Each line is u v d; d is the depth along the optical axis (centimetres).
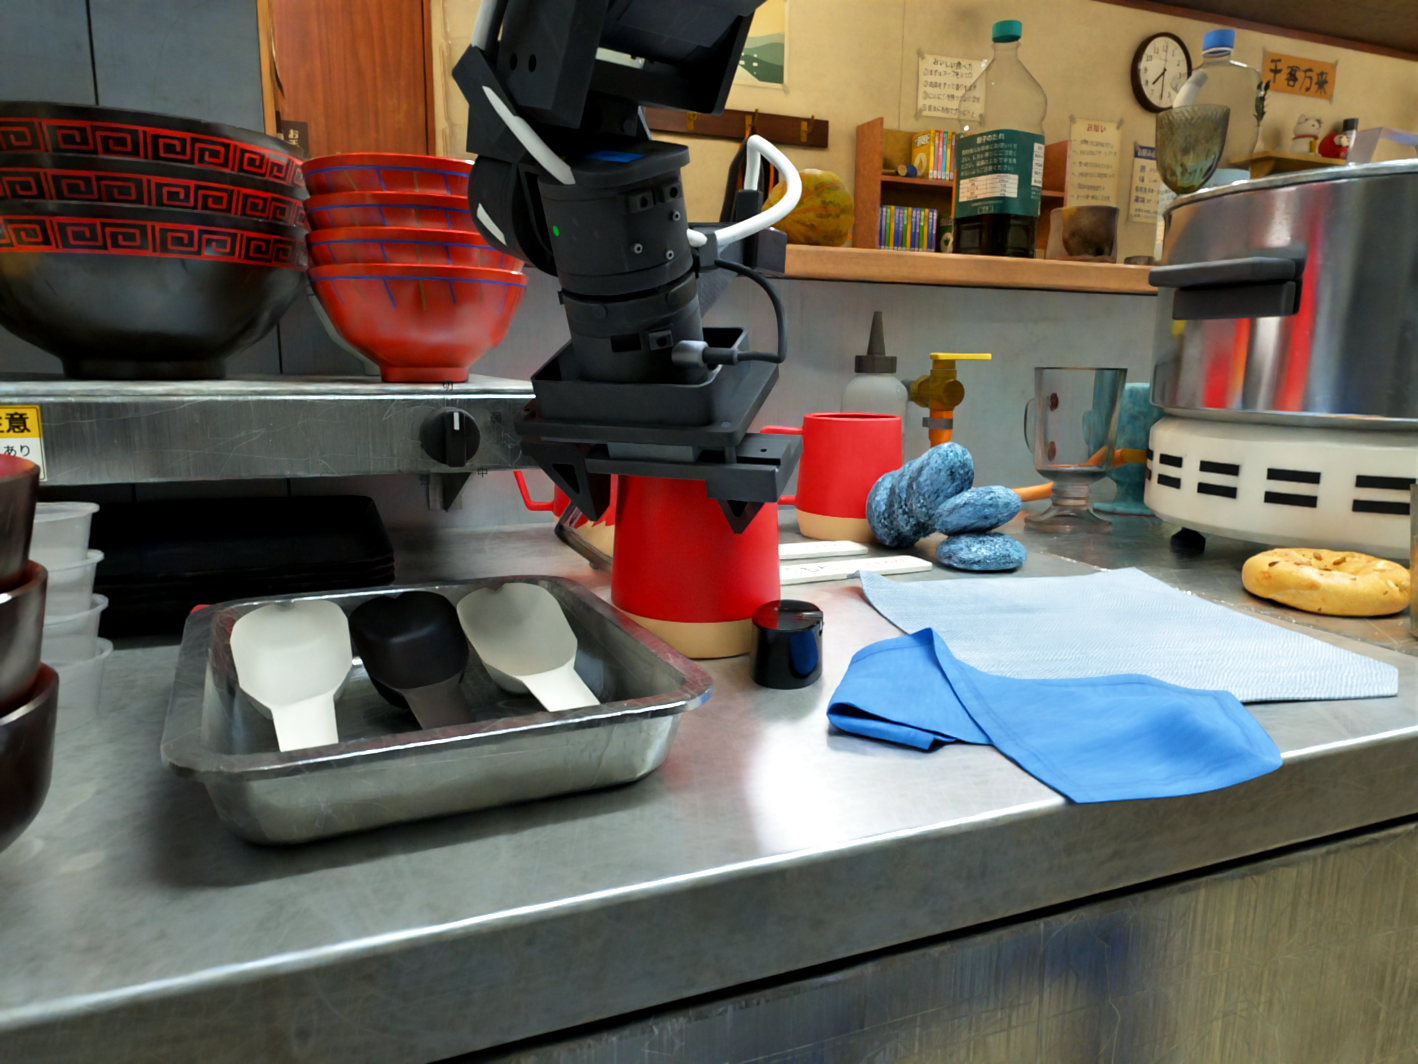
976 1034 33.6
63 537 66.6
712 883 28.1
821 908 29.7
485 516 84.9
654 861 28.6
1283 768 36.9
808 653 43.7
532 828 30.5
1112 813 33.8
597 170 35.7
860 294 95.1
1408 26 408.5
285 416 47.4
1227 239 67.5
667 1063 28.9
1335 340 62.4
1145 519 91.2
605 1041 28.0
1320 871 39.3
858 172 345.7
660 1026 28.6
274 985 23.8
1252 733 38.6
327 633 42.8
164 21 70.0
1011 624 53.9
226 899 26.4
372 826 29.7
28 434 43.5
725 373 41.0
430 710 36.2
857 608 57.7
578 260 38.1
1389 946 42.1
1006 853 32.2
